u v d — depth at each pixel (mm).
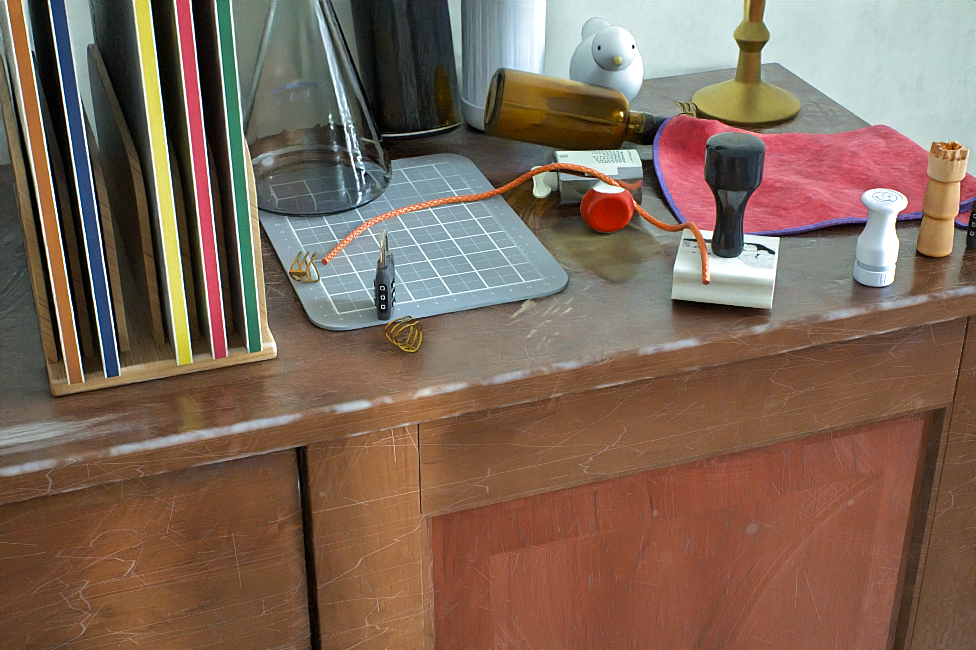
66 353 862
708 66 1377
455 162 1168
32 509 851
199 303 916
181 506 881
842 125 1237
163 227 846
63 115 820
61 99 810
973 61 1475
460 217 1083
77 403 877
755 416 999
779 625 1107
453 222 1076
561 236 1062
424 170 1155
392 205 1101
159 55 895
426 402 891
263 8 1213
